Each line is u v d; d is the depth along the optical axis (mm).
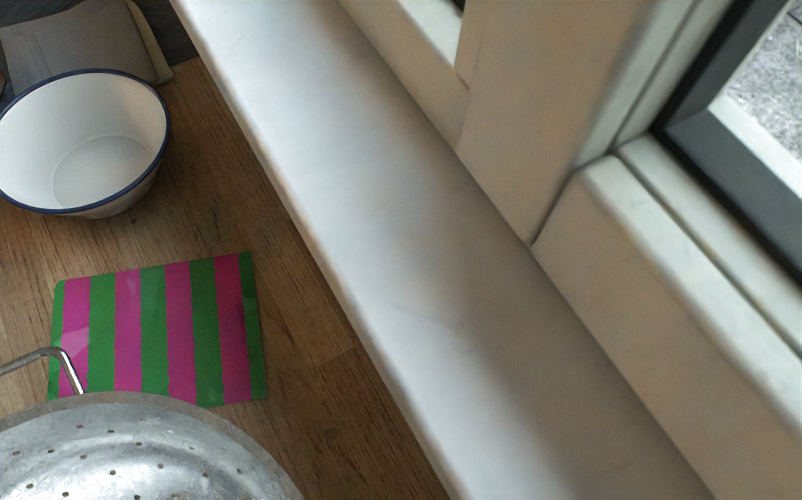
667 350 191
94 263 498
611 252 196
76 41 598
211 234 515
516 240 298
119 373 452
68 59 586
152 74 580
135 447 365
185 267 496
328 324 478
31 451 334
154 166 474
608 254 198
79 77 523
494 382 262
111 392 317
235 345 466
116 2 619
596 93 170
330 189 309
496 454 247
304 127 329
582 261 214
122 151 550
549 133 198
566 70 177
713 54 169
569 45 171
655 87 178
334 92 342
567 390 262
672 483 244
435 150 324
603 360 269
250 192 537
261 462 303
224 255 504
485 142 241
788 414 159
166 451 368
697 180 195
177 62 611
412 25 301
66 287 484
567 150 194
